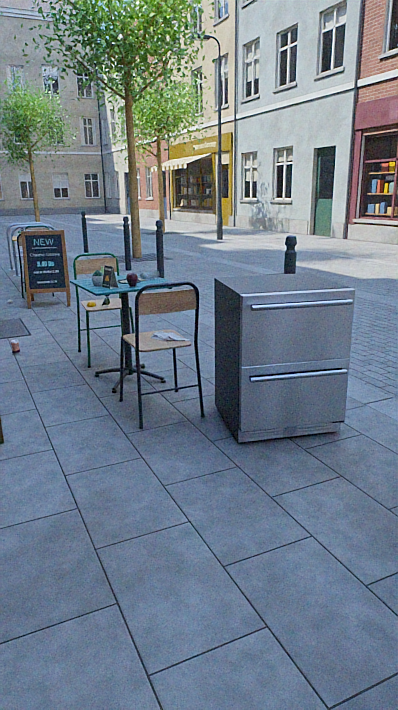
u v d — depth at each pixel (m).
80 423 3.058
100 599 1.732
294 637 1.573
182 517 2.161
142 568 1.871
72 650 1.540
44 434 2.926
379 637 1.568
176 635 1.587
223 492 2.335
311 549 1.956
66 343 4.693
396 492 2.314
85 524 2.125
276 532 2.056
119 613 1.673
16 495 2.337
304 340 2.606
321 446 2.739
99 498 2.304
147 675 1.457
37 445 2.799
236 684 1.426
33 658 1.516
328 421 2.781
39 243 6.110
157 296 2.798
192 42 9.499
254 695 1.394
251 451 2.698
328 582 1.791
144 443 2.802
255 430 2.759
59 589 1.778
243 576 1.825
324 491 2.330
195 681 1.437
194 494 2.323
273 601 1.712
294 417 2.729
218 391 3.112
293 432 2.813
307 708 1.357
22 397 3.463
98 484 2.415
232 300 2.644
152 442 2.812
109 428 2.987
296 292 2.525
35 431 2.964
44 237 6.119
